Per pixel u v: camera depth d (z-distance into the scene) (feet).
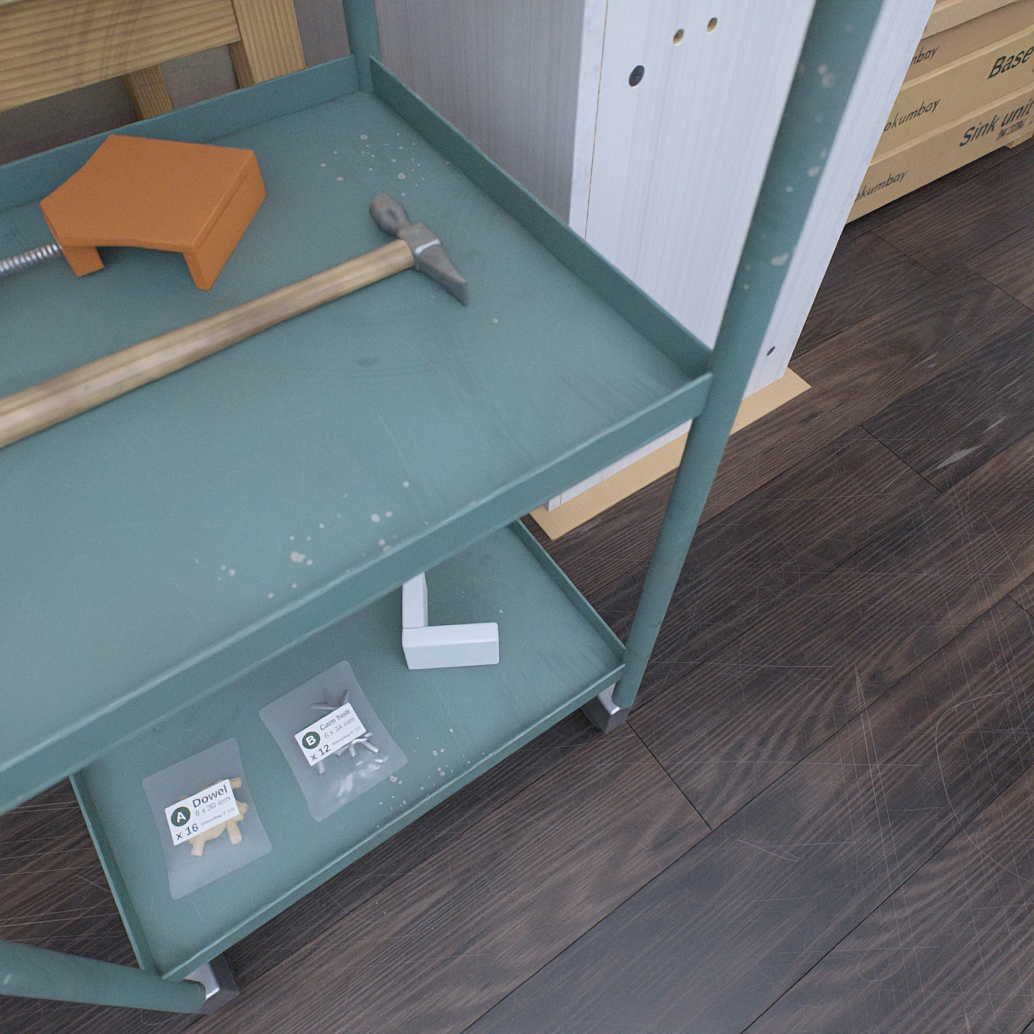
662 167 2.114
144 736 2.168
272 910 1.889
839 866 2.452
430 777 2.111
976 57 3.680
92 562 1.147
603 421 1.301
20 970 1.249
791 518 3.172
